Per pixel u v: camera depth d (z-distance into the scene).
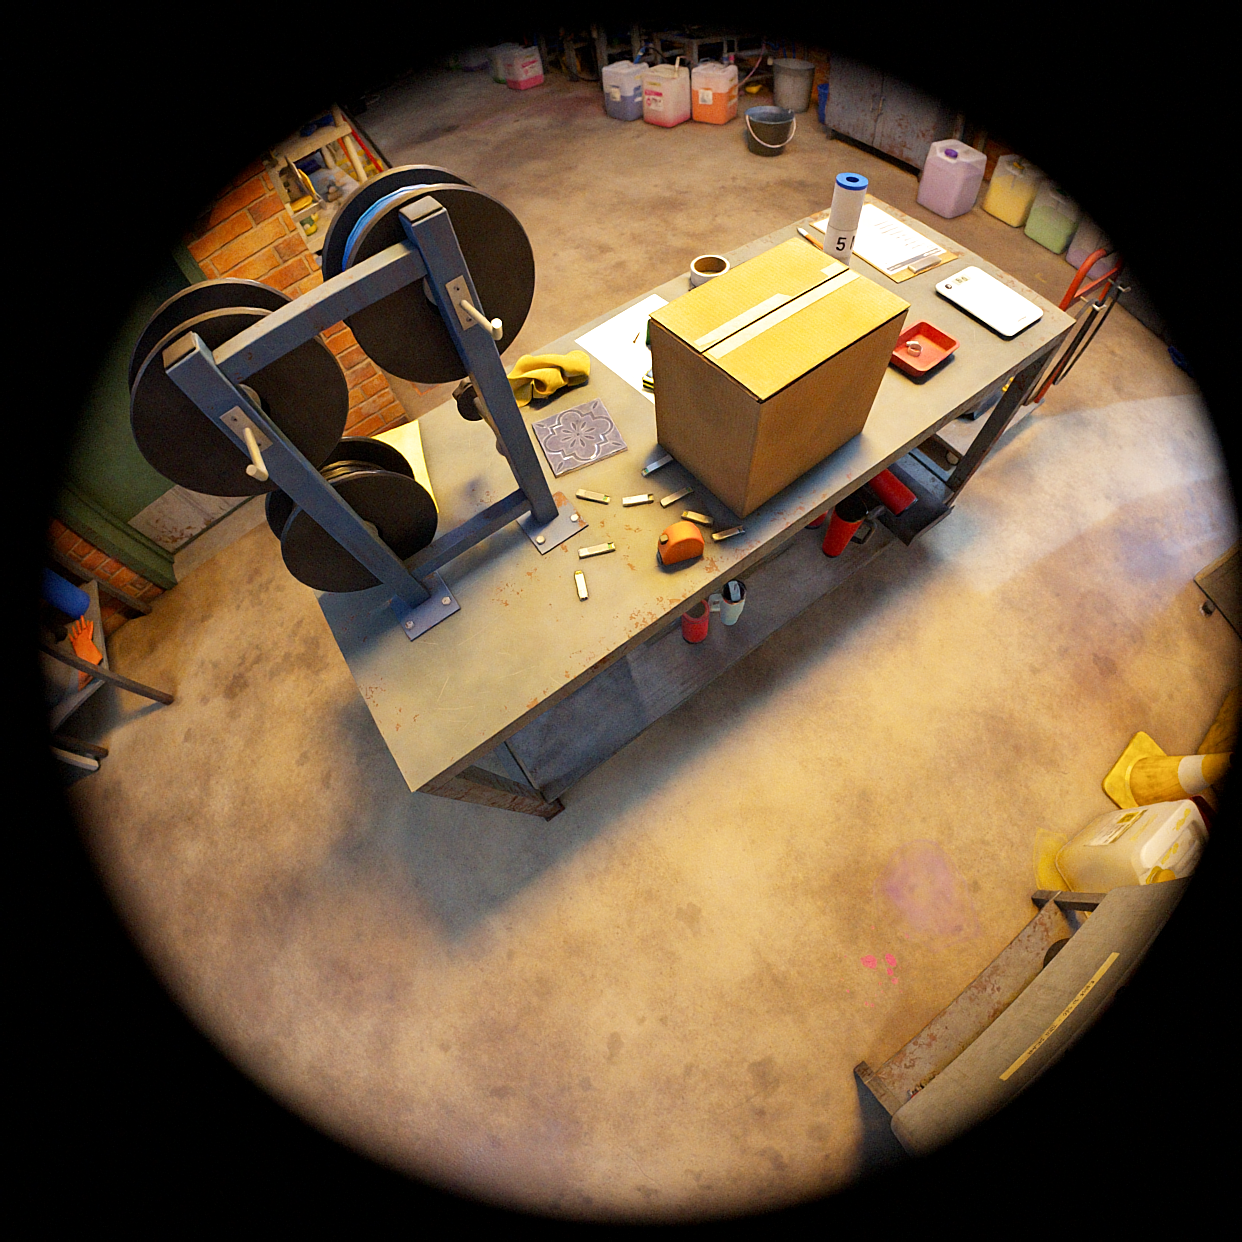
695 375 0.759
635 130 3.302
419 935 1.462
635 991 1.370
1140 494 1.858
